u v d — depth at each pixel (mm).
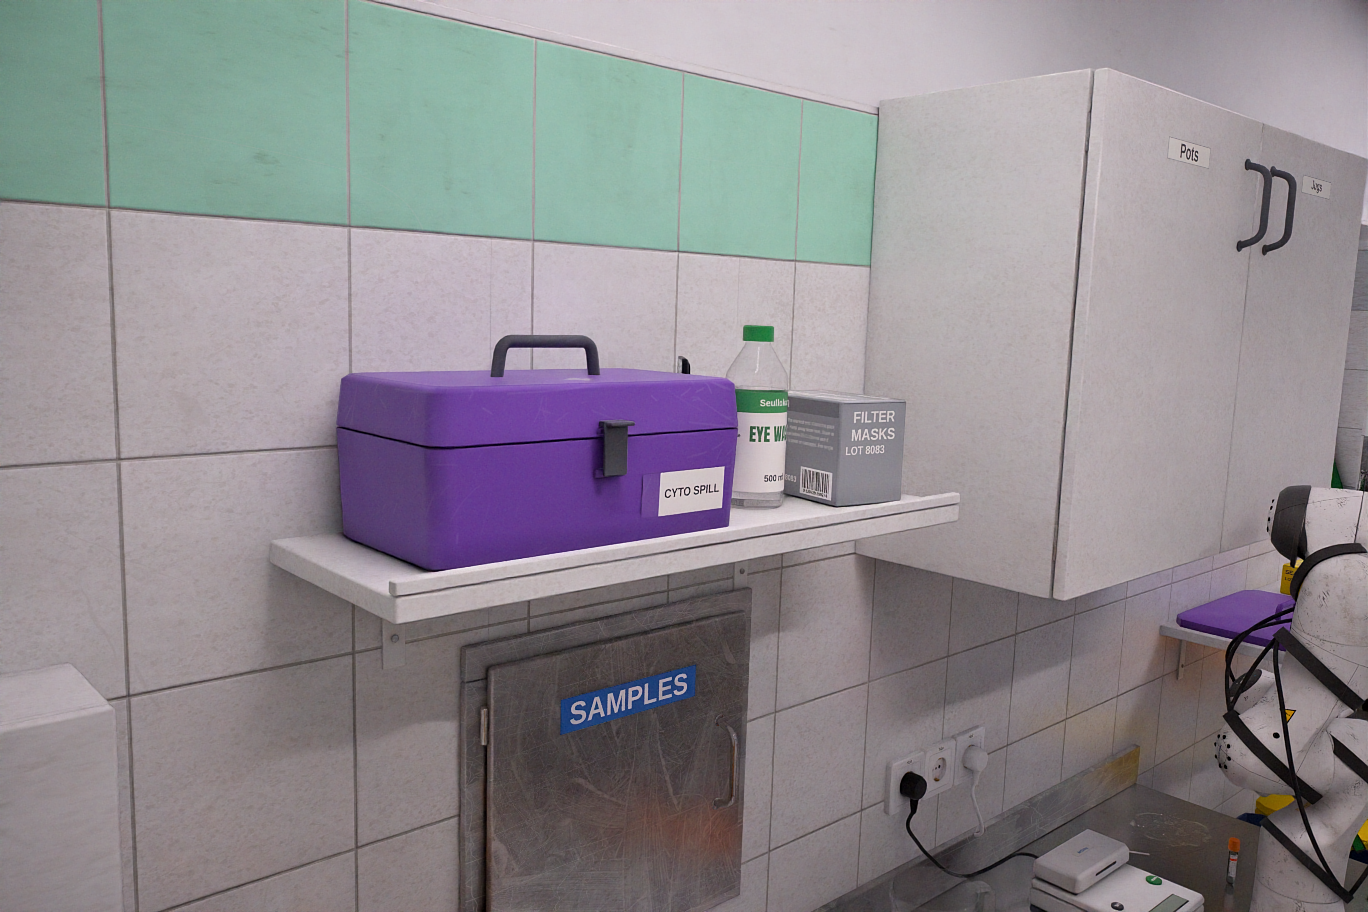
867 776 1624
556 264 1140
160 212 879
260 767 992
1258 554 2562
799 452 1265
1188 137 1366
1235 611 2289
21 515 839
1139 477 1392
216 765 965
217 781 967
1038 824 1966
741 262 1319
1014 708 1890
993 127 1326
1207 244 1441
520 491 895
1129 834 2004
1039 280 1295
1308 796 1502
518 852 1169
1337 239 1758
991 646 1814
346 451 954
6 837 746
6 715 759
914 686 1678
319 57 948
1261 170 1474
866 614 1573
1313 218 1678
